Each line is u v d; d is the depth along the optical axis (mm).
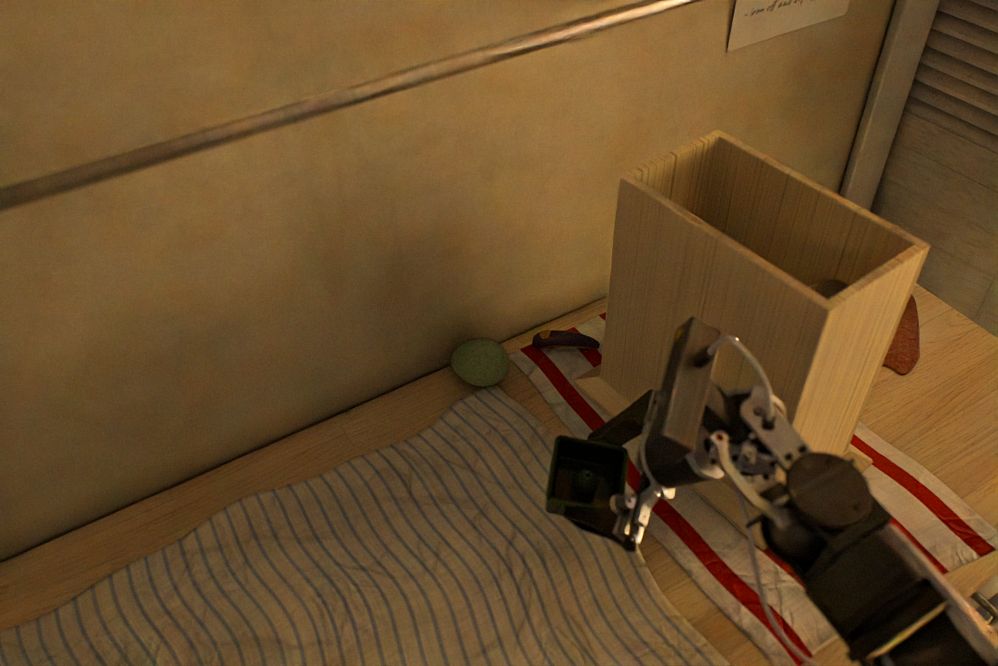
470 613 881
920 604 628
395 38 817
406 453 1027
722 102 1116
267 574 916
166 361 897
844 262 873
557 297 1173
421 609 885
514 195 1019
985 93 1232
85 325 824
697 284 858
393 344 1060
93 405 882
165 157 646
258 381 980
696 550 928
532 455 1022
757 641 854
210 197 813
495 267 1074
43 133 702
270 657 851
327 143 845
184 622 878
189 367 917
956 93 1256
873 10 1168
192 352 908
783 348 799
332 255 929
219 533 952
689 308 884
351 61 807
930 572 630
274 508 974
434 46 845
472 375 1067
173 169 778
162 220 802
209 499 986
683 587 899
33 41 659
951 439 1032
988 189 1274
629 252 925
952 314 1185
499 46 750
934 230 1377
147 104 732
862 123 1299
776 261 947
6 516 907
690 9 993
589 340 1130
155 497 989
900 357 1121
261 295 911
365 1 780
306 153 839
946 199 1336
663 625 868
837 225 861
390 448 1032
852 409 925
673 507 968
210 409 967
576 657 846
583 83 973
